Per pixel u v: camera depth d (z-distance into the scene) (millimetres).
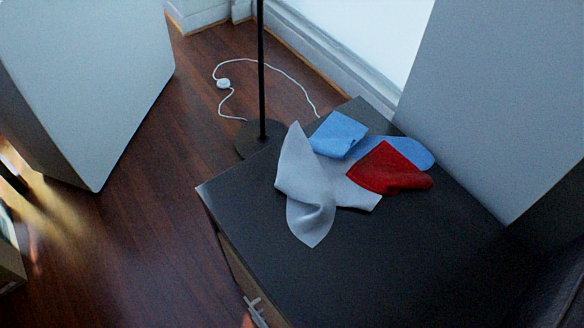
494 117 587
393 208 647
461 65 597
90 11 1023
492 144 617
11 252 1006
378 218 632
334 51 1742
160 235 1222
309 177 659
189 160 1449
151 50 1494
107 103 1249
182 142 1505
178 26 2043
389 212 641
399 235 612
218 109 1646
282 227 607
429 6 1213
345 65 1686
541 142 525
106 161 1312
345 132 754
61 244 1139
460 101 637
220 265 1177
